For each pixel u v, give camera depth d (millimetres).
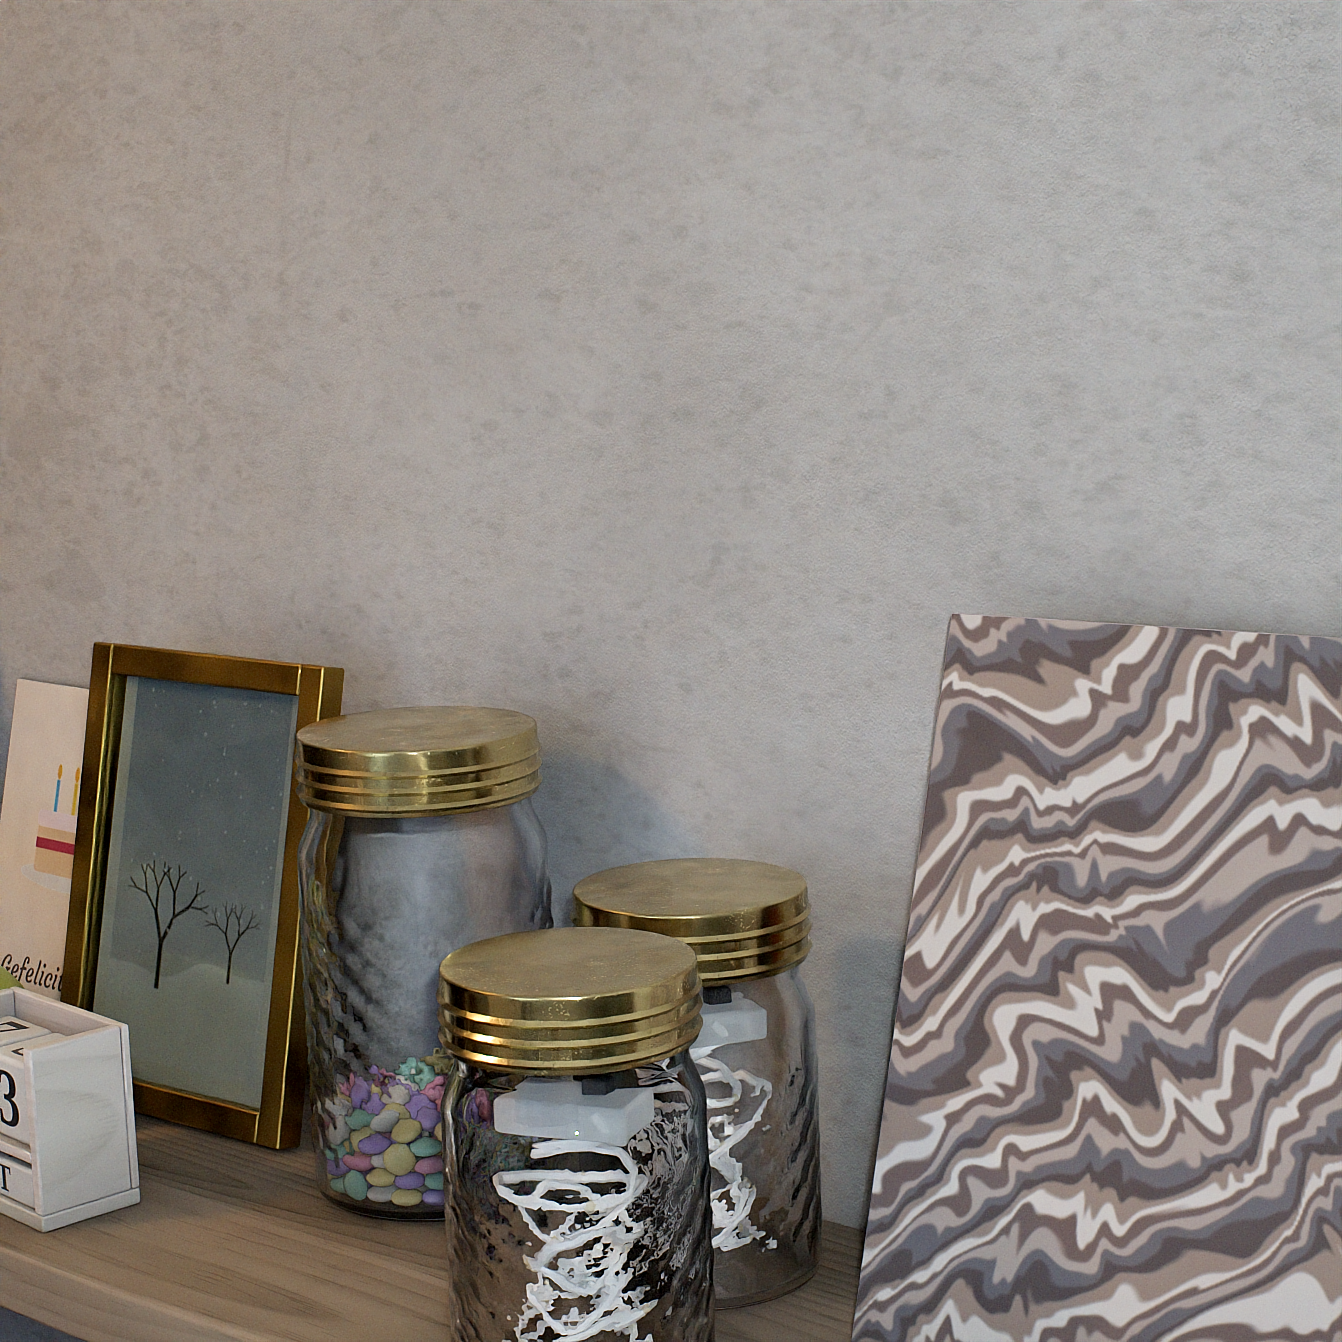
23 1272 963
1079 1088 818
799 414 930
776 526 944
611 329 982
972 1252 829
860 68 892
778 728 957
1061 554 868
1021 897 838
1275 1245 779
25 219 1203
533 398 1013
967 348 880
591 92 971
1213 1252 788
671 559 979
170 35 1119
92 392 1189
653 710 996
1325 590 808
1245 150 804
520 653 1037
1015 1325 818
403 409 1060
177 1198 1011
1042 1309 814
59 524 1220
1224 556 829
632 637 997
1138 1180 804
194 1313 906
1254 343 811
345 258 1069
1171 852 814
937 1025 847
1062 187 848
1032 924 835
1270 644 807
